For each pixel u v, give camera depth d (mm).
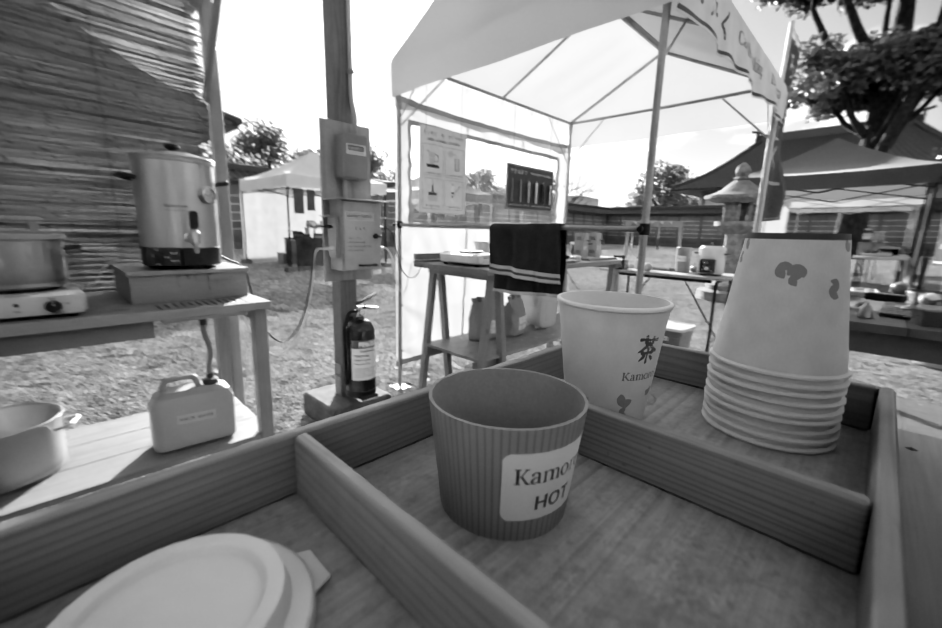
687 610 157
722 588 167
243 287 1551
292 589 152
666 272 3361
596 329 276
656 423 310
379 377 2831
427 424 278
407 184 2524
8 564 147
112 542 166
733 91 2778
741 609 158
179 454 1397
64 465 1329
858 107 20725
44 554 153
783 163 7524
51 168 1433
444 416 187
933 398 2705
